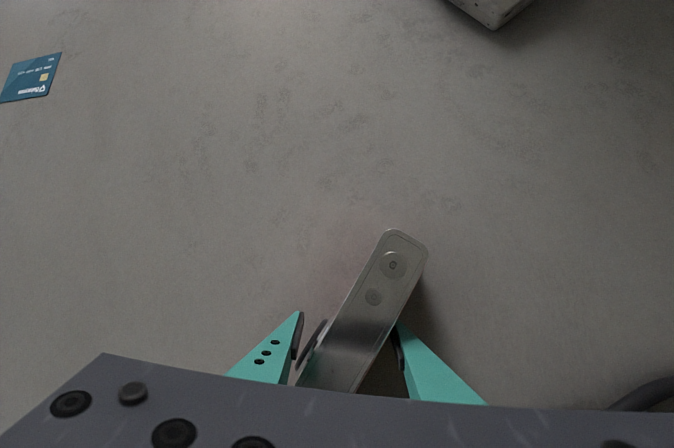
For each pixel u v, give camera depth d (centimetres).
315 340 13.9
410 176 19.4
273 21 28.2
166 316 20.8
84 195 27.4
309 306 18.3
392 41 23.5
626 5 18.7
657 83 16.4
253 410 6.2
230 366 18.3
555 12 20.2
